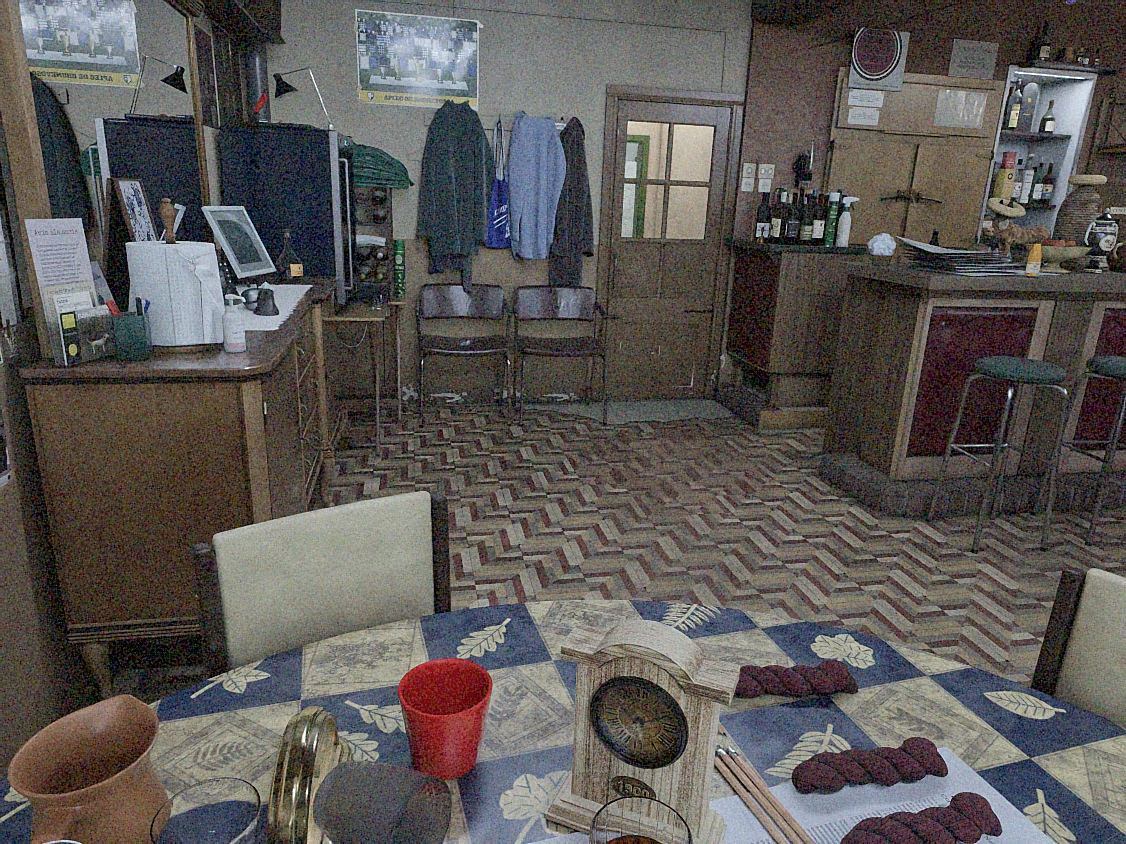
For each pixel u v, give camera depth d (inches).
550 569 109.61
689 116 185.58
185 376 66.25
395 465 148.63
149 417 67.47
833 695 36.40
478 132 171.90
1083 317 136.36
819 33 184.79
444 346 172.60
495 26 170.83
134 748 25.61
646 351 201.52
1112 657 35.73
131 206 84.76
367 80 168.50
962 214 204.95
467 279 181.09
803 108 189.37
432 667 31.85
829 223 174.24
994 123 200.26
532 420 182.46
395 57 168.31
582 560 112.73
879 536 125.42
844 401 157.21
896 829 27.04
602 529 123.64
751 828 28.40
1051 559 119.60
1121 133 210.05
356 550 40.35
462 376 192.78
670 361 203.79
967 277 124.32
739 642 40.49
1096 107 206.14
